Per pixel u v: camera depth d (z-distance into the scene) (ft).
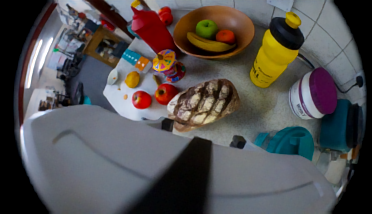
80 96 7.271
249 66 0.973
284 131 0.381
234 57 1.034
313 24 0.361
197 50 1.071
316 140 0.591
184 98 0.767
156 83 1.196
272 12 0.685
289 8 0.456
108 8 2.235
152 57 1.362
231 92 0.712
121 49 4.621
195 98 0.715
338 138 0.252
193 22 1.080
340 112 0.284
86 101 7.288
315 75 0.403
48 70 7.479
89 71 8.365
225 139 0.933
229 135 0.929
